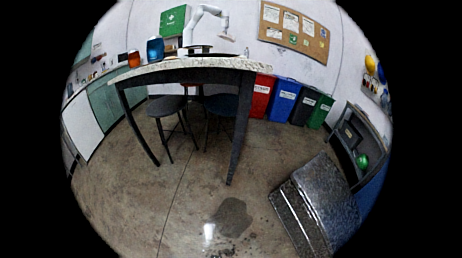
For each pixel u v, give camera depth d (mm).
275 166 810
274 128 1234
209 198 588
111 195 349
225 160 845
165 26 769
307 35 711
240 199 595
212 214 502
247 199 594
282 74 1221
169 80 262
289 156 895
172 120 1224
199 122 1225
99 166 473
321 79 1070
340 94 931
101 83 553
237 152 416
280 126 1279
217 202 571
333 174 348
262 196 608
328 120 1285
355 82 522
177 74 249
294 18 599
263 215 495
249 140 1046
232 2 629
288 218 385
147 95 1674
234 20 838
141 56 1174
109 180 440
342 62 677
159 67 206
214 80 253
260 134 1129
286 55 1031
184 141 972
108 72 620
